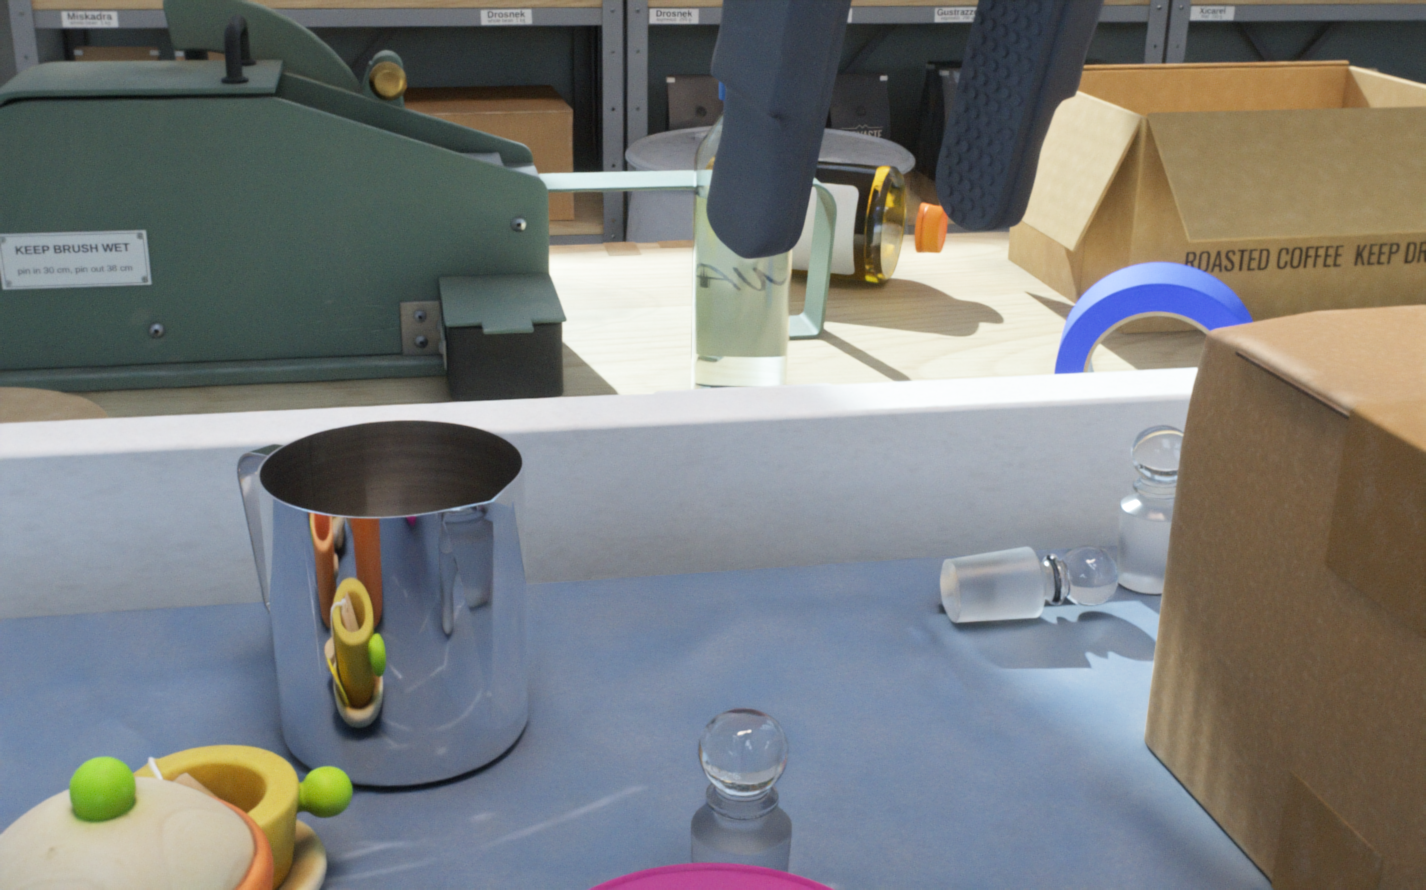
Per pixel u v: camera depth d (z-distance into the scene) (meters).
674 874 0.354
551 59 3.305
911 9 2.931
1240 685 0.519
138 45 3.152
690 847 0.526
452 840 0.527
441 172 1.070
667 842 0.528
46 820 0.389
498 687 0.558
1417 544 0.428
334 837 0.527
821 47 0.336
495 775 0.563
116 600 0.702
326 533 0.518
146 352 1.076
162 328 1.070
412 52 3.250
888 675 0.632
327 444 0.586
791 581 0.707
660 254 1.414
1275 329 0.520
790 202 0.354
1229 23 3.542
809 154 0.351
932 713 0.606
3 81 3.130
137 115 1.023
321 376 1.088
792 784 0.560
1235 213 1.131
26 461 0.673
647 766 0.569
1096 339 0.939
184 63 1.117
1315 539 0.474
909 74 3.452
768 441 0.732
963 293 1.316
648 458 0.724
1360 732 0.459
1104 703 0.615
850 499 0.749
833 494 0.747
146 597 0.704
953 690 0.622
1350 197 1.155
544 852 0.522
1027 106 0.378
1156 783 0.565
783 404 0.740
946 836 0.534
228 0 1.122
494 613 0.544
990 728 0.597
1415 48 3.643
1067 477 0.766
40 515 0.682
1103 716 0.606
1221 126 1.166
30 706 0.600
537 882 0.507
